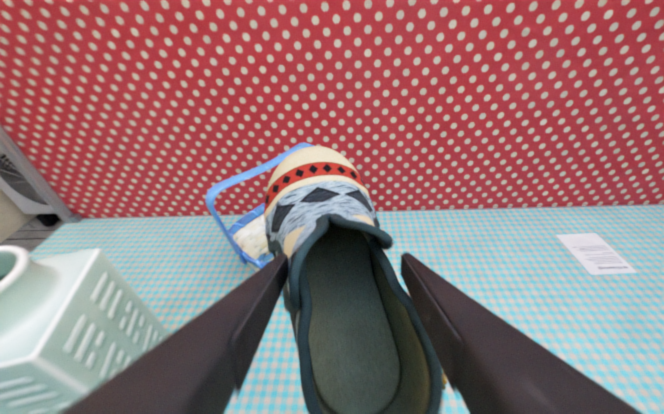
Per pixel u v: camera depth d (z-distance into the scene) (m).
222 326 0.086
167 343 0.078
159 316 0.512
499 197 0.675
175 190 0.692
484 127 0.571
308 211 0.193
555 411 0.055
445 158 0.616
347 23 0.469
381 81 0.523
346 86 0.531
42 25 0.485
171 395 0.061
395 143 0.598
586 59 0.491
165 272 0.593
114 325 0.300
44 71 0.531
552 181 0.643
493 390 0.064
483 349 0.074
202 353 0.074
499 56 0.492
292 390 0.406
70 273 0.273
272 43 0.491
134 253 0.642
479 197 0.677
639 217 0.641
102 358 0.275
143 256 0.633
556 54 0.488
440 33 0.474
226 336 0.083
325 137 0.595
